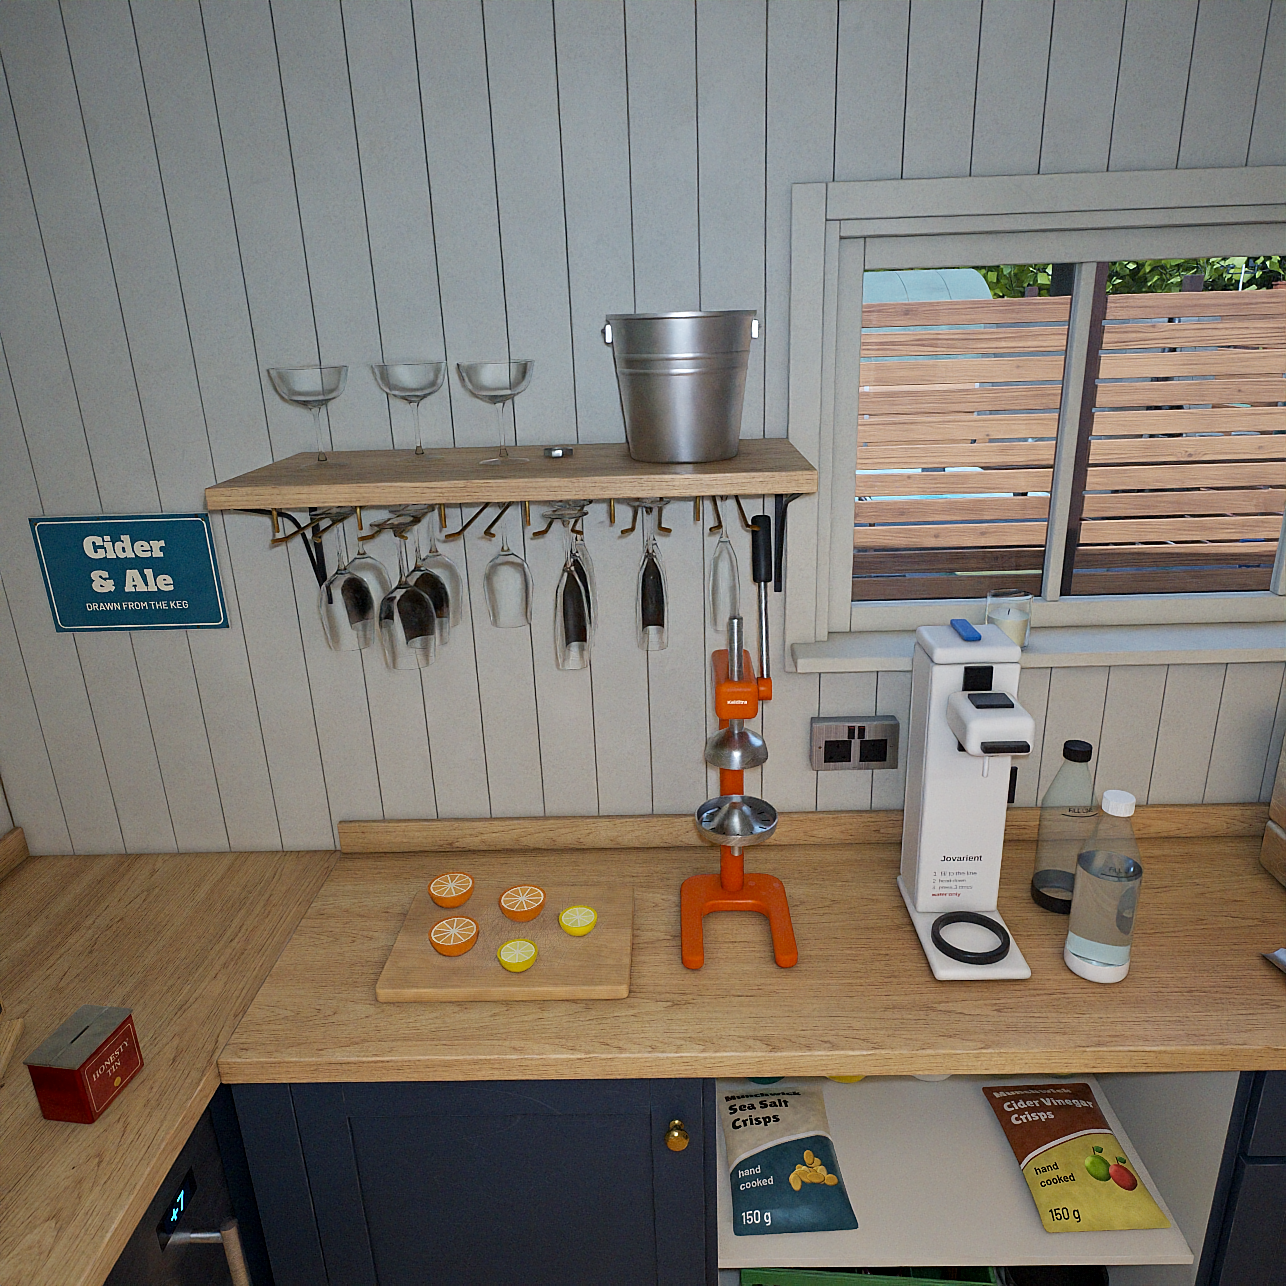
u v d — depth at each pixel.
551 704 1.633
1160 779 1.661
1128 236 1.410
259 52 1.319
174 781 1.694
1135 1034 1.234
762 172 1.358
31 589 1.581
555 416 1.474
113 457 1.506
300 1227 1.363
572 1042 1.252
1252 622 1.602
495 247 1.396
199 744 1.669
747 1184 1.472
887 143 1.343
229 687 1.632
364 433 1.488
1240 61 1.303
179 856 1.727
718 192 1.367
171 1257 1.162
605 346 1.439
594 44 1.309
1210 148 1.339
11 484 1.523
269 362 1.455
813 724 1.604
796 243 1.377
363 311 1.428
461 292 1.417
